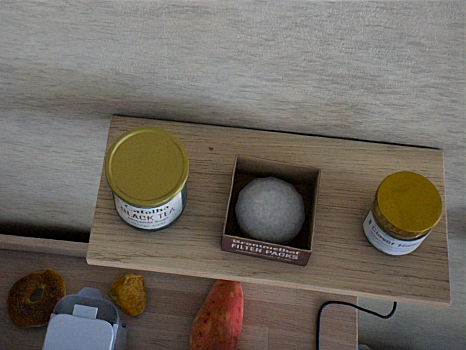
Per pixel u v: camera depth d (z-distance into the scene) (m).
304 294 1.529
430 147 1.071
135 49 0.937
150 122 1.087
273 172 1.027
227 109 1.045
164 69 0.971
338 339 1.492
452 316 1.778
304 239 1.011
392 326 1.925
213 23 0.869
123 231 1.018
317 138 1.075
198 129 1.082
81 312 1.298
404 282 0.988
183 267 0.997
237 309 1.458
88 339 1.277
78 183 1.350
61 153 1.243
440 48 0.860
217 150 1.068
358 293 0.987
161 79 0.994
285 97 0.997
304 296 1.527
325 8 0.820
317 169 0.993
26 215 1.529
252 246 0.968
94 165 1.271
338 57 0.900
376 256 1.002
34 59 0.988
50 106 1.100
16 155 1.270
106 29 0.906
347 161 1.060
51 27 0.917
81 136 1.177
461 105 0.963
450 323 1.831
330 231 1.017
